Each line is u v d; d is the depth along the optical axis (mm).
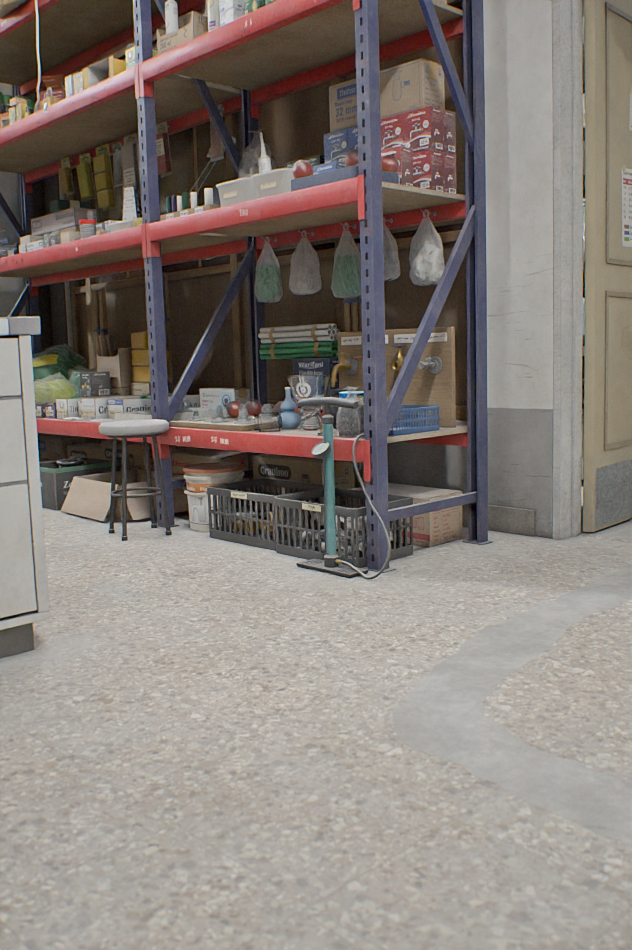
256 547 3312
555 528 3288
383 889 1174
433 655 2082
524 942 1055
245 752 1600
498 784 1451
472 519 3294
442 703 1796
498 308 3358
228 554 3209
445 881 1187
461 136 3456
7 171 5336
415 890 1169
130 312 5262
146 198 3585
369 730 1679
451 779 1474
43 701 1865
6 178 5536
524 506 3375
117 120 4285
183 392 3784
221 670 2025
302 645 2183
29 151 4848
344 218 3489
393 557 3050
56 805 1422
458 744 1605
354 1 2683
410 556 3093
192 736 1674
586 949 1037
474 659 2045
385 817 1360
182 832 1332
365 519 3090
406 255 3722
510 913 1112
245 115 3934
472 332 3208
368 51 2675
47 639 2284
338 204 2835
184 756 1590
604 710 1732
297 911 1132
